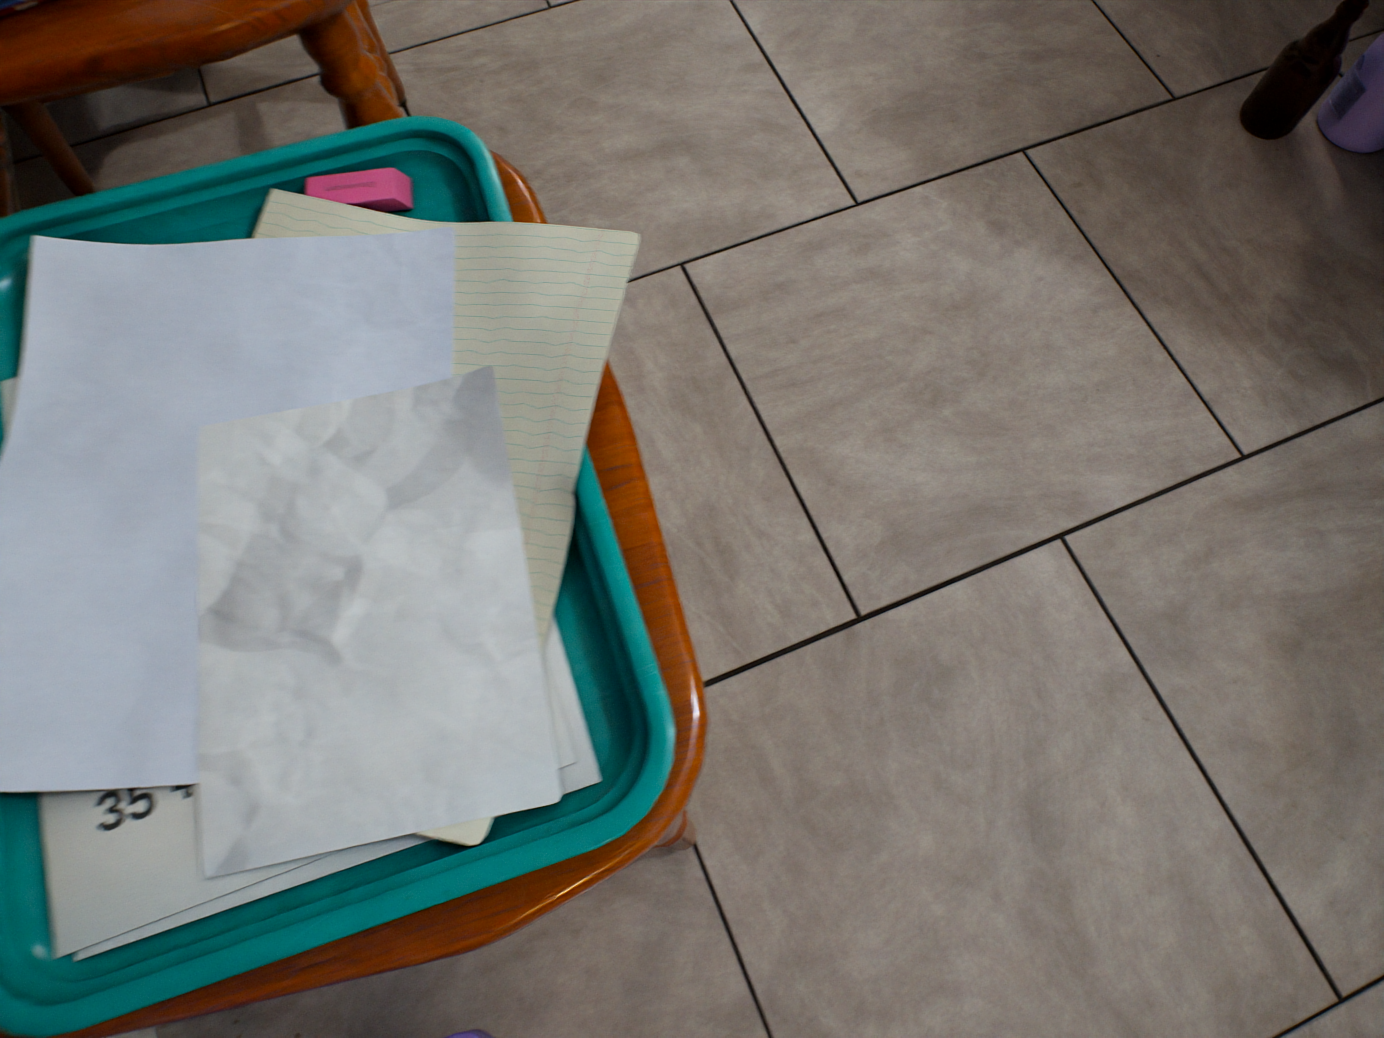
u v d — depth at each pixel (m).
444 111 1.116
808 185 1.074
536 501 0.411
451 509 0.415
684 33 1.171
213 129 1.104
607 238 0.442
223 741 0.374
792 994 0.745
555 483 0.409
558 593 0.404
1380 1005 0.743
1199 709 0.837
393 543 0.408
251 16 0.551
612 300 0.428
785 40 1.167
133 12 0.548
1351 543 0.902
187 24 0.543
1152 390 0.969
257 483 0.419
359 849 0.360
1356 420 0.957
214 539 0.408
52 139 0.962
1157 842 0.792
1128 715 0.835
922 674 0.849
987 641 0.861
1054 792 0.808
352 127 0.691
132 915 0.350
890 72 1.146
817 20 1.182
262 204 0.485
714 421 0.951
